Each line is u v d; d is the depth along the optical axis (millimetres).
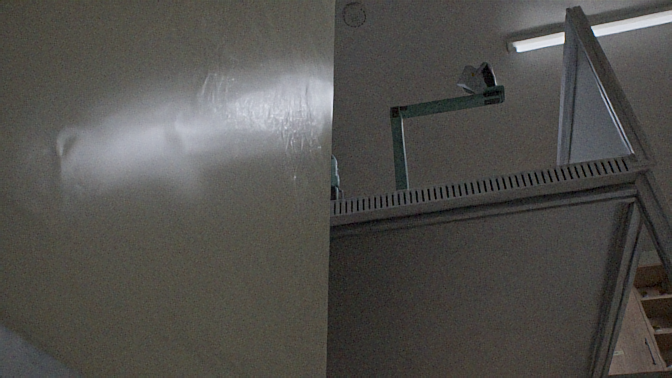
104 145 278
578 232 1241
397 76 2908
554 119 3117
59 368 222
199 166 374
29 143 230
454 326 1590
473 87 1715
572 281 1397
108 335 255
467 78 1704
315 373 527
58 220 238
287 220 530
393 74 2898
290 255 520
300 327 510
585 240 1263
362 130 3204
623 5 2578
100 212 266
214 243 375
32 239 222
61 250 236
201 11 424
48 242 230
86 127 267
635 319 3488
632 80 2904
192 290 335
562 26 2667
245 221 432
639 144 1129
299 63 683
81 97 268
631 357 3350
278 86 581
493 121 3135
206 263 358
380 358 1762
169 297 310
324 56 834
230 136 434
